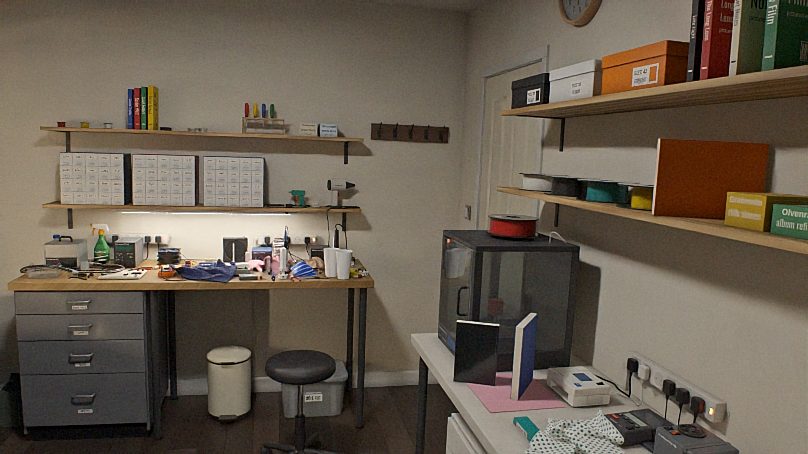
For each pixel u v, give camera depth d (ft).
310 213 11.466
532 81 7.005
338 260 9.855
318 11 10.978
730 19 4.100
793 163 4.180
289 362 8.554
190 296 11.157
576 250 6.625
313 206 11.033
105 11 10.142
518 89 7.448
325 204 11.509
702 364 5.094
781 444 4.223
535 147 8.571
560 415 5.536
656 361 5.736
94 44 10.175
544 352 6.711
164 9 10.362
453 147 11.942
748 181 4.400
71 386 9.053
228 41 10.688
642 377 5.662
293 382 8.142
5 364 10.541
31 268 8.893
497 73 10.065
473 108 11.289
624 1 6.327
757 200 3.742
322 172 11.411
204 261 10.921
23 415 8.941
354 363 12.091
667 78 4.603
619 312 6.392
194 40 10.552
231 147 10.959
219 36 10.641
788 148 4.224
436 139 11.771
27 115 10.079
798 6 3.525
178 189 10.287
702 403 4.878
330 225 11.588
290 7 10.854
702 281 5.120
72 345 8.976
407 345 12.302
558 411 5.624
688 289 5.299
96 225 10.304
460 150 11.985
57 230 10.451
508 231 6.852
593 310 6.926
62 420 9.089
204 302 11.232
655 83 4.708
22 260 10.379
